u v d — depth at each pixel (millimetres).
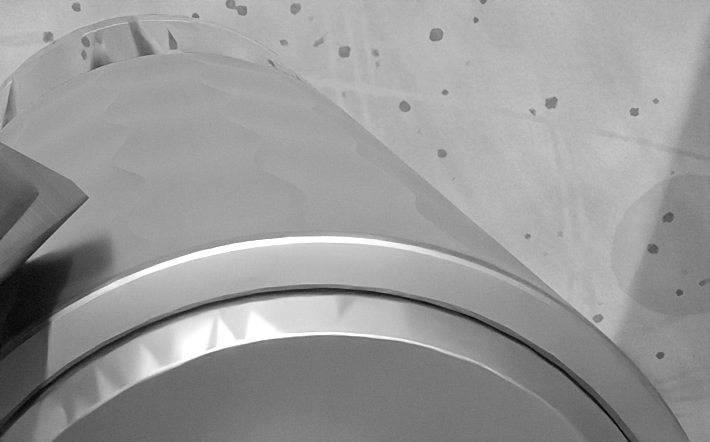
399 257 97
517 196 284
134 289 95
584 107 276
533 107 278
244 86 164
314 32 281
